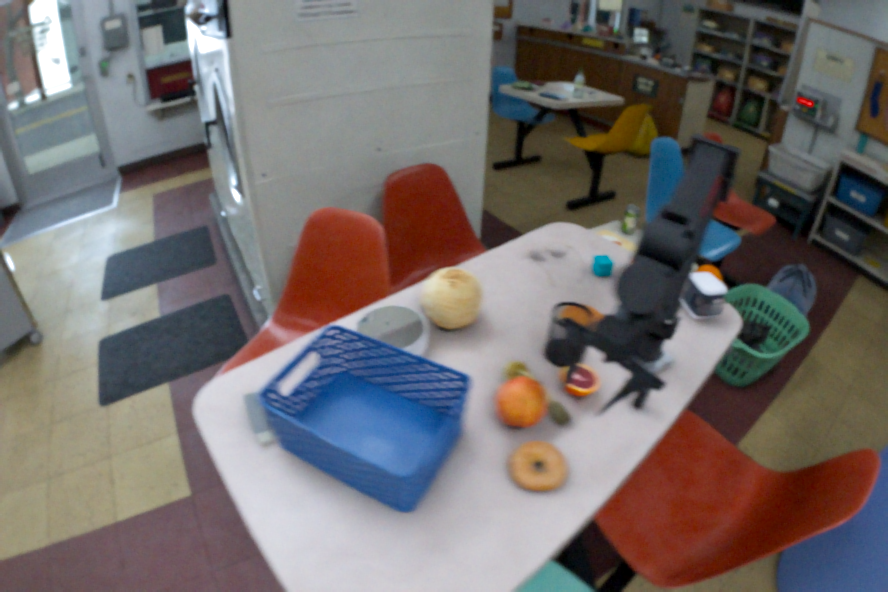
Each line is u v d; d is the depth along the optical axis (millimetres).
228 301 2199
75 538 1115
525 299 1020
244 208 1469
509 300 1016
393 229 1456
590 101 2853
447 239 1627
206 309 2137
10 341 1715
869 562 703
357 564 540
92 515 1200
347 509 608
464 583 523
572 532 579
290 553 545
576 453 690
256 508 596
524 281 1077
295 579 515
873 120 2367
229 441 689
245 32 1029
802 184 2792
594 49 4588
